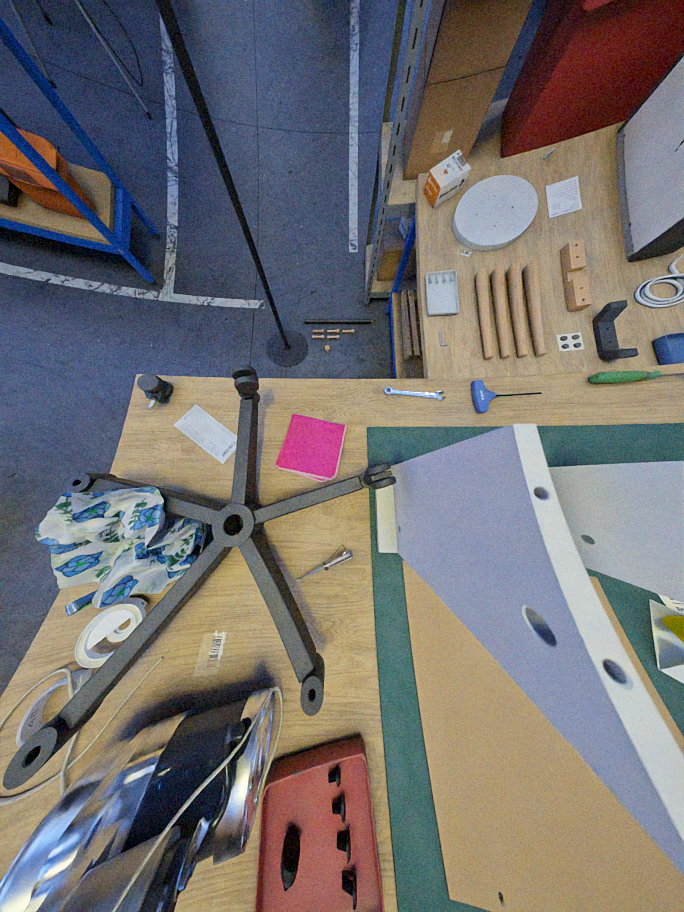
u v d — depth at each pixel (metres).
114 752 0.363
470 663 0.411
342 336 1.582
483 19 0.926
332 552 0.455
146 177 1.861
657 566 0.364
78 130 1.410
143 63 2.050
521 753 0.392
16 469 1.344
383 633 0.419
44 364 1.497
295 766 0.377
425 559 0.305
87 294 1.625
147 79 2.027
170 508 0.405
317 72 2.099
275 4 2.194
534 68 1.076
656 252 0.891
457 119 1.051
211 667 0.414
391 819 0.378
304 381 0.553
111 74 2.014
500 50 0.967
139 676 0.415
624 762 0.128
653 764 0.123
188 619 0.429
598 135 1.031
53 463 1.352
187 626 0.427
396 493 0.442
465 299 0.894
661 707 0.412
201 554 0.389
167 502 0.407
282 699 0.403
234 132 1.979
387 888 0.373
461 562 0.222
